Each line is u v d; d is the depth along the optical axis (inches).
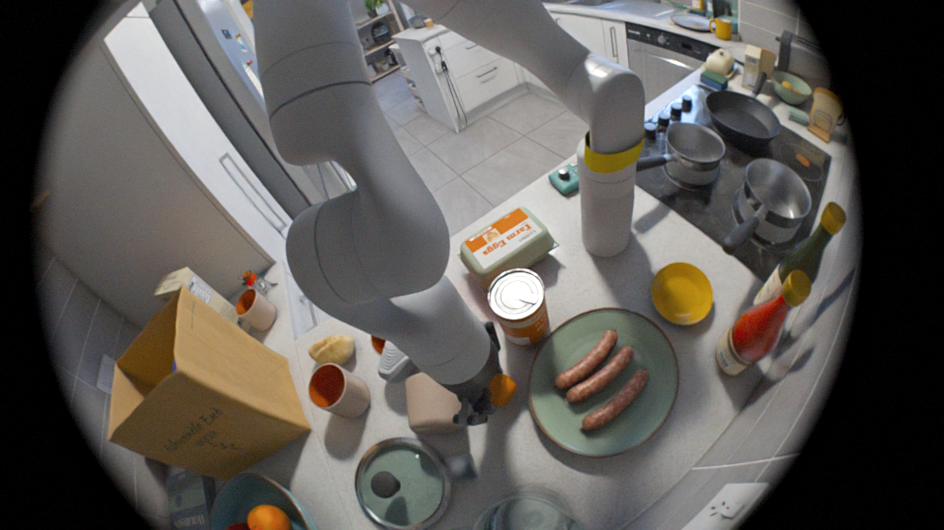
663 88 55.60
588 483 12.05
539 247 20.76
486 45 11.32
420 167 99.40
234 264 30.82
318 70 5.93
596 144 14.23
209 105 33.75
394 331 8.87
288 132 6.20
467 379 11.29
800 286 6.95
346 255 6.60
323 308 7.67
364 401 18.73
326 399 19.24
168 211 23.87
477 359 10.95
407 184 6.82
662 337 14.91
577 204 24.61
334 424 18.95
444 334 9.21
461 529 12.29
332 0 5.98
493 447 15.28
